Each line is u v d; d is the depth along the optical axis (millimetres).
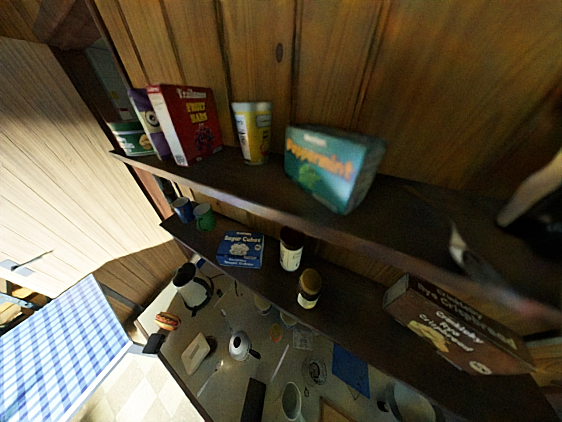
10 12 684
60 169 789
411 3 154
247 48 262
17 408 509
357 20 181
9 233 692
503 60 143
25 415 498
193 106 269
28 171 697
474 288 104
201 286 674
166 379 1062
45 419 494
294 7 203
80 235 934
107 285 1147
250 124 233
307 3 196
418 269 120
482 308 300
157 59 377
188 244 528
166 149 314
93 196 944
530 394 237
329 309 362
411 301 286
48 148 734
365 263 405
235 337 463
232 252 440
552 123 147
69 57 728
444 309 249
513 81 146
